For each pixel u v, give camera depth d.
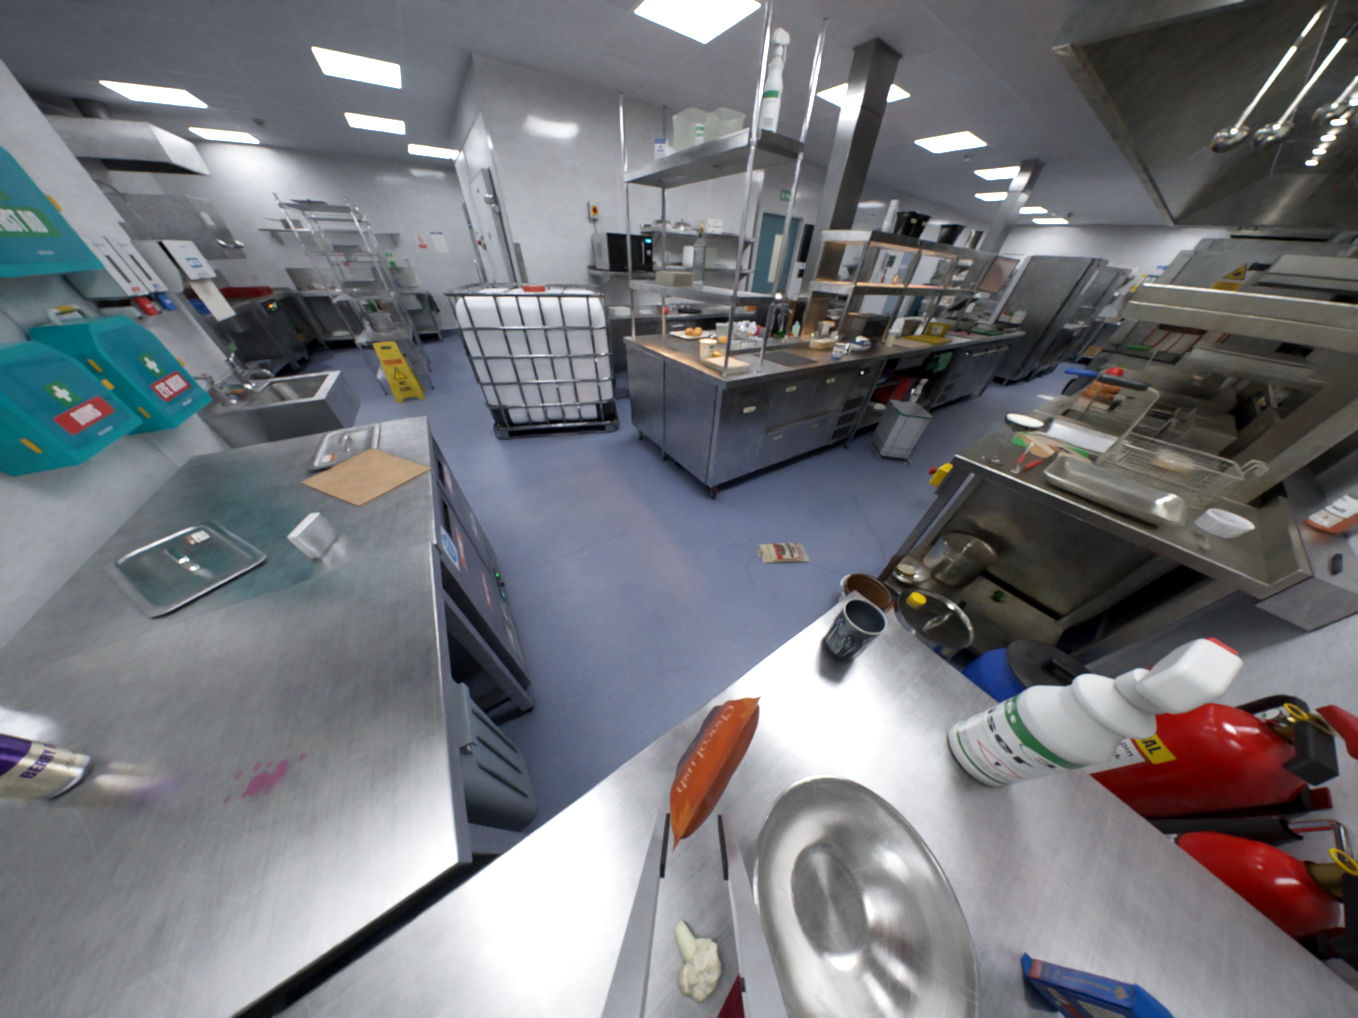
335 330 5.458
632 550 1.935
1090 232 6.714
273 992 0.259
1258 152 2.628
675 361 2.062
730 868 0.123
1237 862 0.395
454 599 0.840
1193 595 0.816
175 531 0.705
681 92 2.652
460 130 3.188
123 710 0.412
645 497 2.363
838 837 0.355
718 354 2.070
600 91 2.655
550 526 2.073
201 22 1.826
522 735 1.172
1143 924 0.312
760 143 1.210
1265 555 0.780
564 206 2.973
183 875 0.305
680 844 0.354
